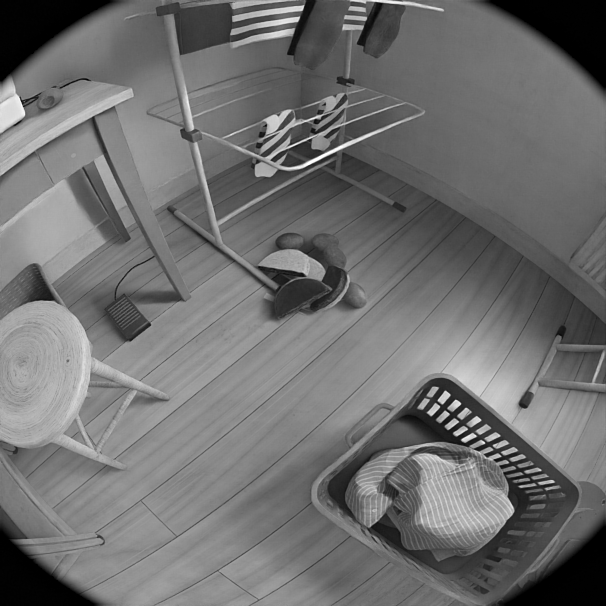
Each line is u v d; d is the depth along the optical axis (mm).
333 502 713
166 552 653
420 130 1138
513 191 1037
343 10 429
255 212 1276
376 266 1139
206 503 746
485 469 653
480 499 572
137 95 863
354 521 642
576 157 735
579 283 1032
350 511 735
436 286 1099
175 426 858
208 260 1154
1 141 402
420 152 1224
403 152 1284
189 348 983
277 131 812
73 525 656
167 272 916
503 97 780
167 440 836
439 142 1122
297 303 994
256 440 845
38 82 550
